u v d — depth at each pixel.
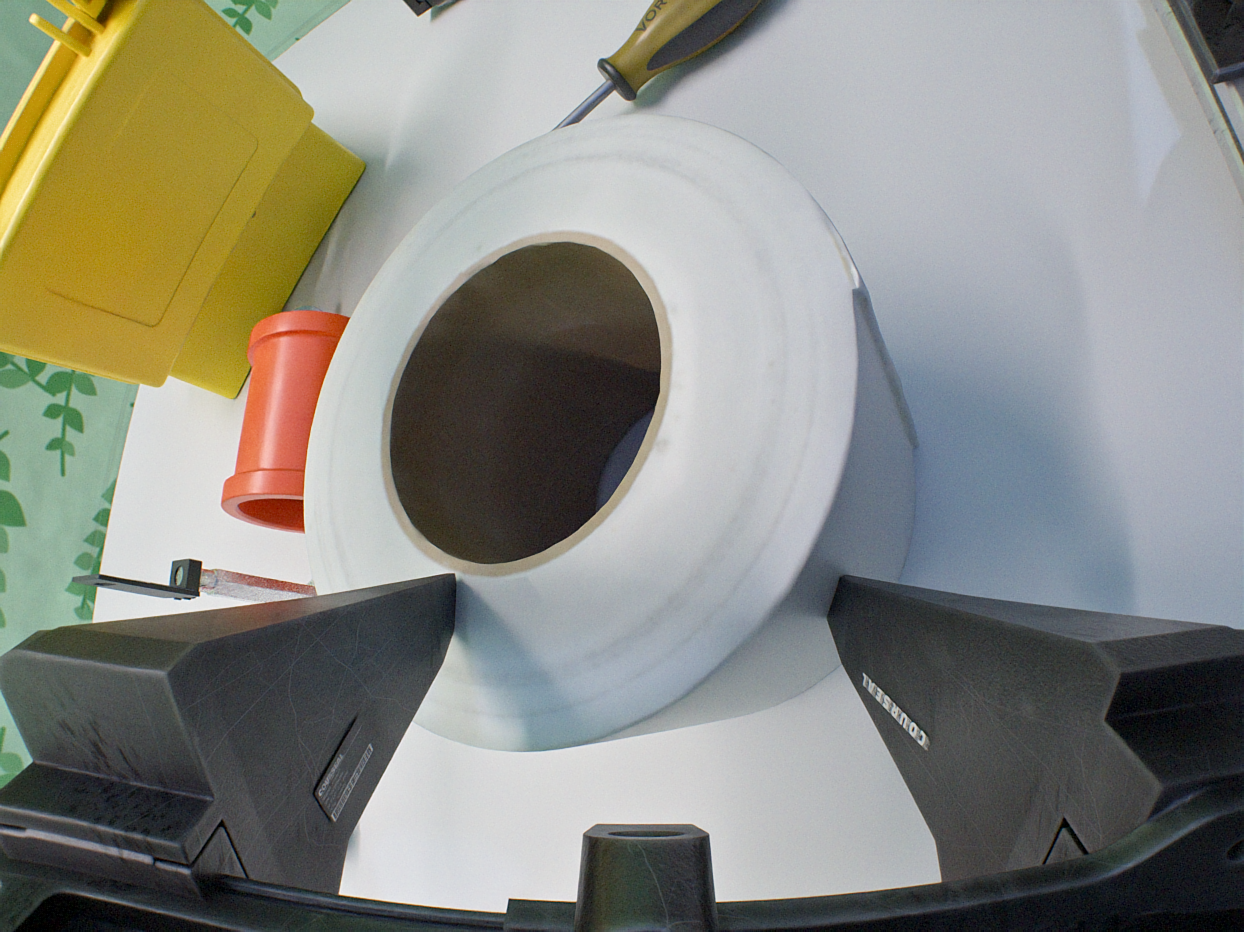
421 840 0.254
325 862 0.085
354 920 0.059
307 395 0.271
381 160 0.419
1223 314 0.159
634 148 0.149
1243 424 0.150
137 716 0.060
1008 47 0.216
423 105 0.413
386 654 0.105
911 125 0.229
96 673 0.059
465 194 0.177
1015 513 0.180
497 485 0.199
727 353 0.121
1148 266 0.174
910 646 0.099
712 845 0.197
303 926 0.057
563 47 0.353
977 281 0.203
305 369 0.274
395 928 0.058
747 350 0.119
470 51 0.405
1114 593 0.160
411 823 0.259
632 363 0.218
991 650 0.079
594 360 0.212
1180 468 0.157
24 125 0.226
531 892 0.223
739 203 0.130
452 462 0.184
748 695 0.144
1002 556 0.179
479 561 0.152
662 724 0.127
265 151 0.327
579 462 0.240
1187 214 0.170
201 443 0.443
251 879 0.062
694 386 0.123
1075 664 0.063
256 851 0.070
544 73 0.354
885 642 0.107
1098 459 0.171
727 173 0.133
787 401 0.113
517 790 0.238
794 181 0.126
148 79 0.246
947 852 0.085
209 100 0.280
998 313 0.197
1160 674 0.055
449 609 0.133
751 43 0.281
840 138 0.244
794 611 0.116
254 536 0.373
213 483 0.418
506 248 0.161
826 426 0.109
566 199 0.155
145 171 0.271
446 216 0.179
